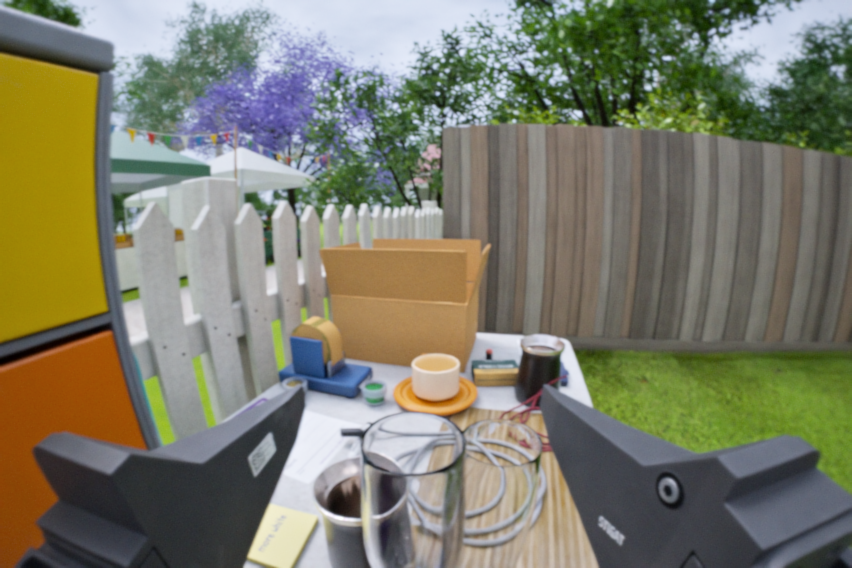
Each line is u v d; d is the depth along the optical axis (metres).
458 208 2.503
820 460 0.851
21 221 0.064
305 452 0.439
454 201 2.502
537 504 0.326
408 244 0.932
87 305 0.087
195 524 0.058
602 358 2.315
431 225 2.209
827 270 1.648
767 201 1.761
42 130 0.066
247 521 0.077
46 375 0.071
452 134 2.410
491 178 2.403
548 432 0.107
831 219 1.577
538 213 2.339
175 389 0.489
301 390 0.118
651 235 2.115
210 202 0.618
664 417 1.467
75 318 0.083
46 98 0.064
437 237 2.344
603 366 2.184
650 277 2.166
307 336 0.617
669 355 2.187
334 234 1.010
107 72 0.085
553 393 0.108
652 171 2.031
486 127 2.329
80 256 0.084
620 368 2.098
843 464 0.773
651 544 0.053
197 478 0.062
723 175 1.855
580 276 2.339
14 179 0.060
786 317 1.836
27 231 0.066
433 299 0.679
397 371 0.708
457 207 2.504
